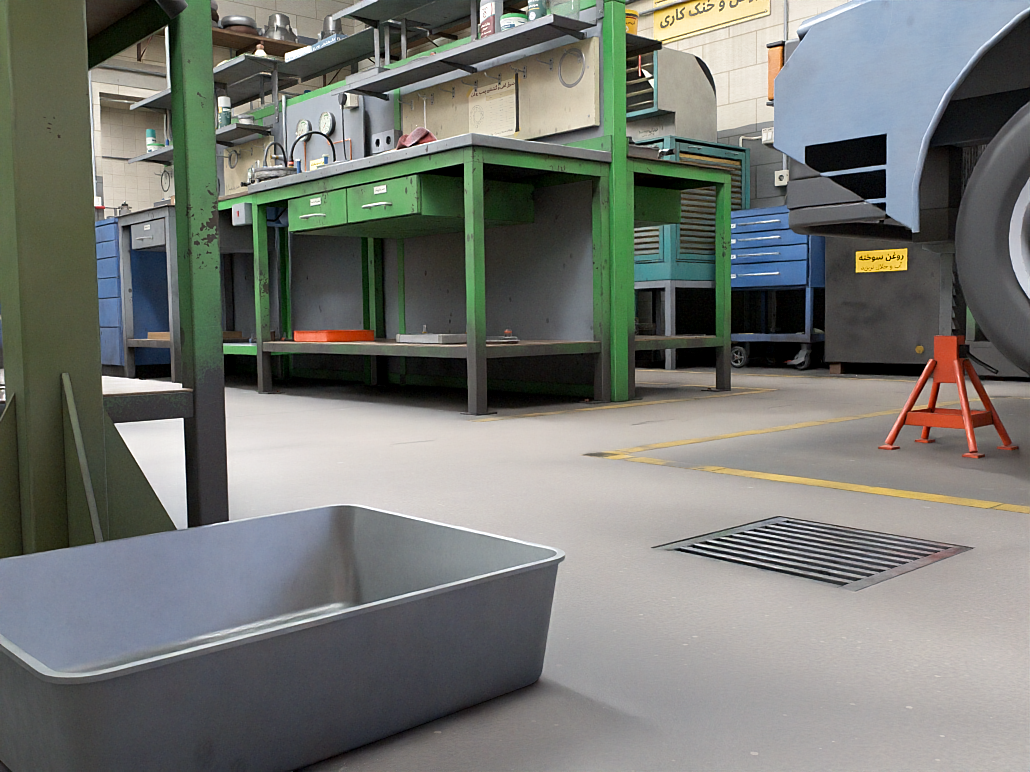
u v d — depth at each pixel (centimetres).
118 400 130.3
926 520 148.8
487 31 370.3
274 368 545.3
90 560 90.9
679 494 173.3
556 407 341.0
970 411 226.5
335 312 495.4
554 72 365.4
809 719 76.8
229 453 235.7
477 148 311.7
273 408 353.8
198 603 97.6
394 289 456.0
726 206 395.8
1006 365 430.2
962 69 180.2
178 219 137.2
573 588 114.7
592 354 364.1
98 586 91.2
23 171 102.3
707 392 395.8
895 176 190.8
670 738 73.7
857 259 485.4
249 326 565.4
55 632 88.5
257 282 421.5
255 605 101.7
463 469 205.5
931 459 209.4
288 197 397.7
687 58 572.7
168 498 177.0
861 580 116.6
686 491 176.1
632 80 601.8
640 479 189.7
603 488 180.4
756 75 601.9
